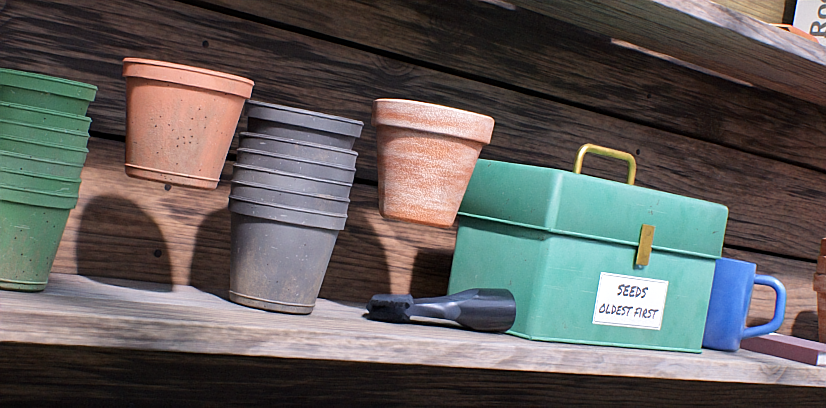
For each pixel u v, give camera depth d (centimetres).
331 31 121.1
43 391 106.3
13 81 85.1
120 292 97.4
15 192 85.2
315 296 103.9
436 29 129.7
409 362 100.9
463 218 122.1
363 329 100.8
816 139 177.7
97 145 106.8
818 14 157.5
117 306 88.6
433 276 133.5
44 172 85.9
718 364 128.3
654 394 160.7
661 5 119.5
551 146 142.8
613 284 121.6
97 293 94.2
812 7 158.3
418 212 109.4
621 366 118.3
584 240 118.2
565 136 144.1
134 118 93.5
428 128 107.7
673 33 134.3
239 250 102.2
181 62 111.0
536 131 141.0
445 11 130.2
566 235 116.5
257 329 90.9
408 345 100.6
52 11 102.8
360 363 128.5
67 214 88.7
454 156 109.0
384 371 130.7
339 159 101.7
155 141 92.6
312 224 100.9
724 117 163.2
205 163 93.7
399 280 130.4
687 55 148.3
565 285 117.2
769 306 175.0
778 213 173.7
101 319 82.8
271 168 100.4
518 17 137.1
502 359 107.8
